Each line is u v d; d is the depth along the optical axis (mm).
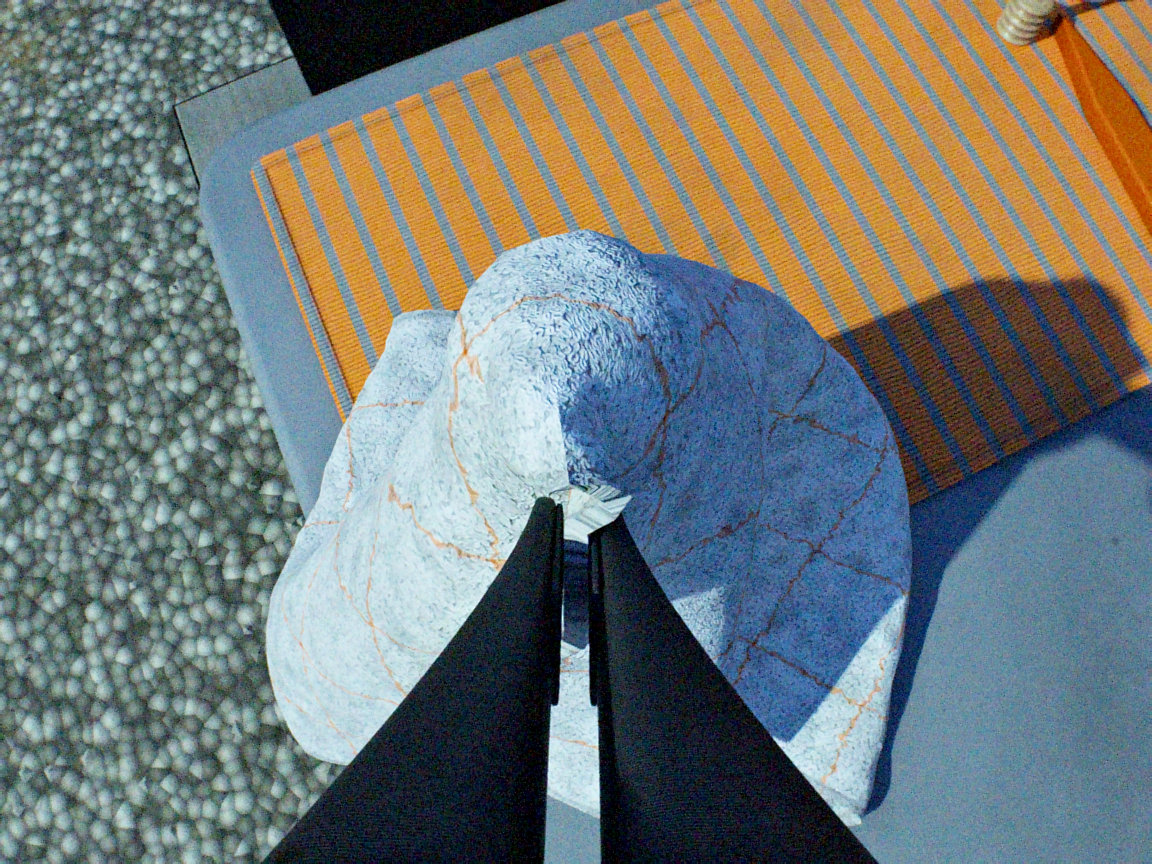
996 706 333
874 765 319
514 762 83
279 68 1295
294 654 278
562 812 325
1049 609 343
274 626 295
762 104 404
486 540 163
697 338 150
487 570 170
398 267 382
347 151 399
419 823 73
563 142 399
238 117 1272
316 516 345
